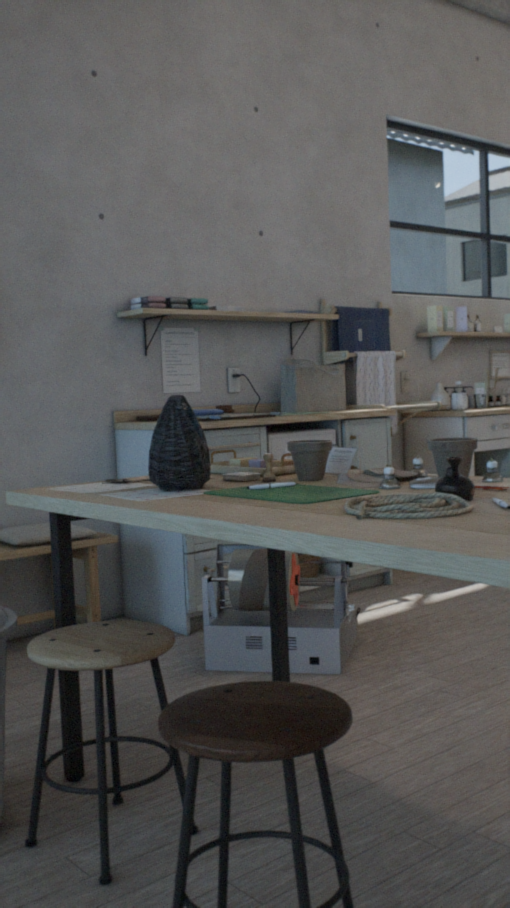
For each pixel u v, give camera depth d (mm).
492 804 2059
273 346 4496
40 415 3697
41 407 3699
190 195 4148
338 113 4741
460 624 3610
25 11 3608
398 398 5105
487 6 5381
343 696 2822
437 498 1652
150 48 3988
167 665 3221
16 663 3322
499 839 1900
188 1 4111
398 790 2150
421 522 1498
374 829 1965
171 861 1865
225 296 4294
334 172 4734
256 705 1482
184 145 4119
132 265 3959
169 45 4052
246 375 4389
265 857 1866
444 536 1348
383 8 4939
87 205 3809
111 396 3909
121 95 3900
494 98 5601
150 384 4036
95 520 3875
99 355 3866
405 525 1470
